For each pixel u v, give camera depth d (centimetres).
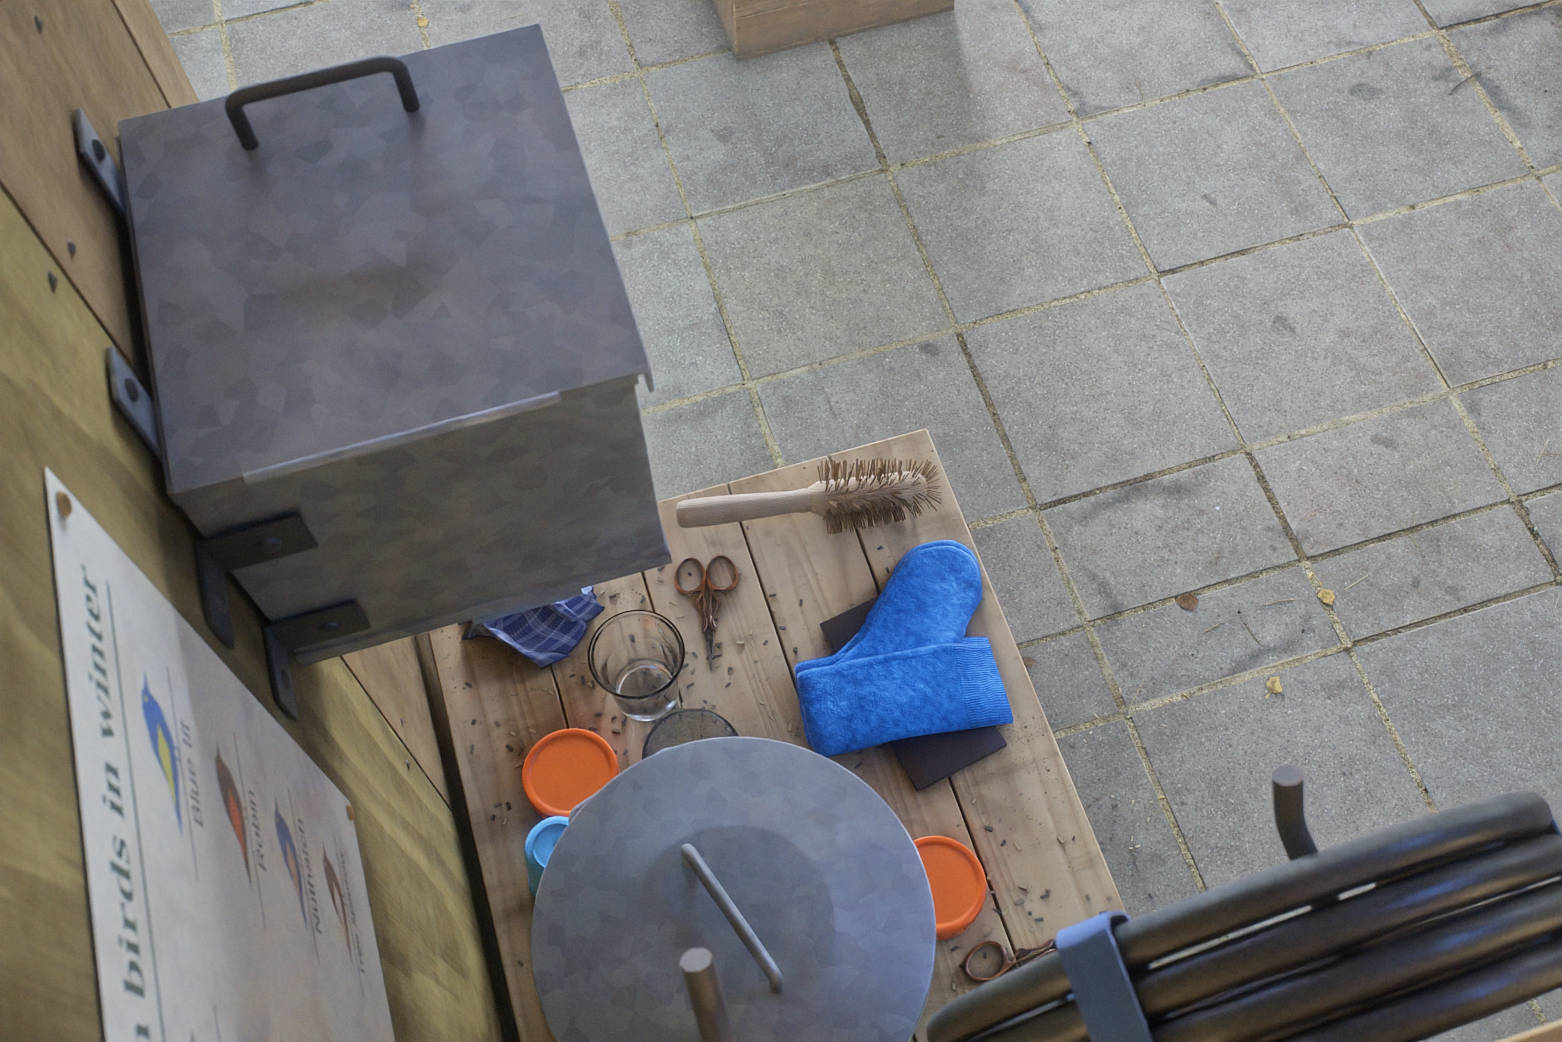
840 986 99.1
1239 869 215.1
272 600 79.1
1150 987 56.5
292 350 70.6
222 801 64.1
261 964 63.0
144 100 89.4
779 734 134.4
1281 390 250.4
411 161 75.5
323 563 77.4
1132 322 256.7
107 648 55.2
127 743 54.4
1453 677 227.5
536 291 71.9
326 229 73.7
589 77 282.6
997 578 235.7
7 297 55.7
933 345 255.2
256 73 284.2
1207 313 257.3
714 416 249.5
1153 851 216.3
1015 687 136.1
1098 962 57.1
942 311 258.2
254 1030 59.6
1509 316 256.3
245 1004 59.4
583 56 285.0
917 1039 122.7
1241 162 271.7
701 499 138.9
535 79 77.8
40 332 58.3
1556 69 280.6
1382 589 234.1
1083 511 240.8
